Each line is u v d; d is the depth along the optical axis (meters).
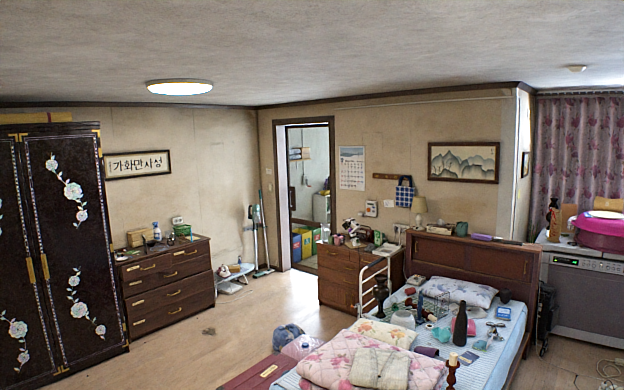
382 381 1.652
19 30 1.036
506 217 3.029
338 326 3.560
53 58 1.464
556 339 3.080
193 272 3.764
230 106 4.496
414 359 1.881
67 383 2.672
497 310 2.625
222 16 1.112
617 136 3.155
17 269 2.419
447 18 1.185
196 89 2.436
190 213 4.219
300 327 3.564
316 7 1.066
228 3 1.000
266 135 4.813
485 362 2.054
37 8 0.881
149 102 3.684
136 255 3.372
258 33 1.330
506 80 2.756
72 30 1.114
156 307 3.439
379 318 2.639
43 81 1.986
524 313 2.648
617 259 2.708
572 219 3.164
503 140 2.957
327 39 1.454
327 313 3.827
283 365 2.607
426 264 3.327
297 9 1.079
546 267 3.093
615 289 2.745
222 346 3.263
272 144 4.763
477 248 3.026
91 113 3.289
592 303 2.876
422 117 3.390
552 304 2.915
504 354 2.145
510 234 3.045
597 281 2.834
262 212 4.931
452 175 3.273
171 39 1.344
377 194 3.833
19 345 2.435
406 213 3.645
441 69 2.247
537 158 3.602
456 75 2.507
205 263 3.871
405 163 3.572
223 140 4.490
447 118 3.239
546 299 2.870
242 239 4.860
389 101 3.586
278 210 4.865
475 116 3.077
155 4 0.964
